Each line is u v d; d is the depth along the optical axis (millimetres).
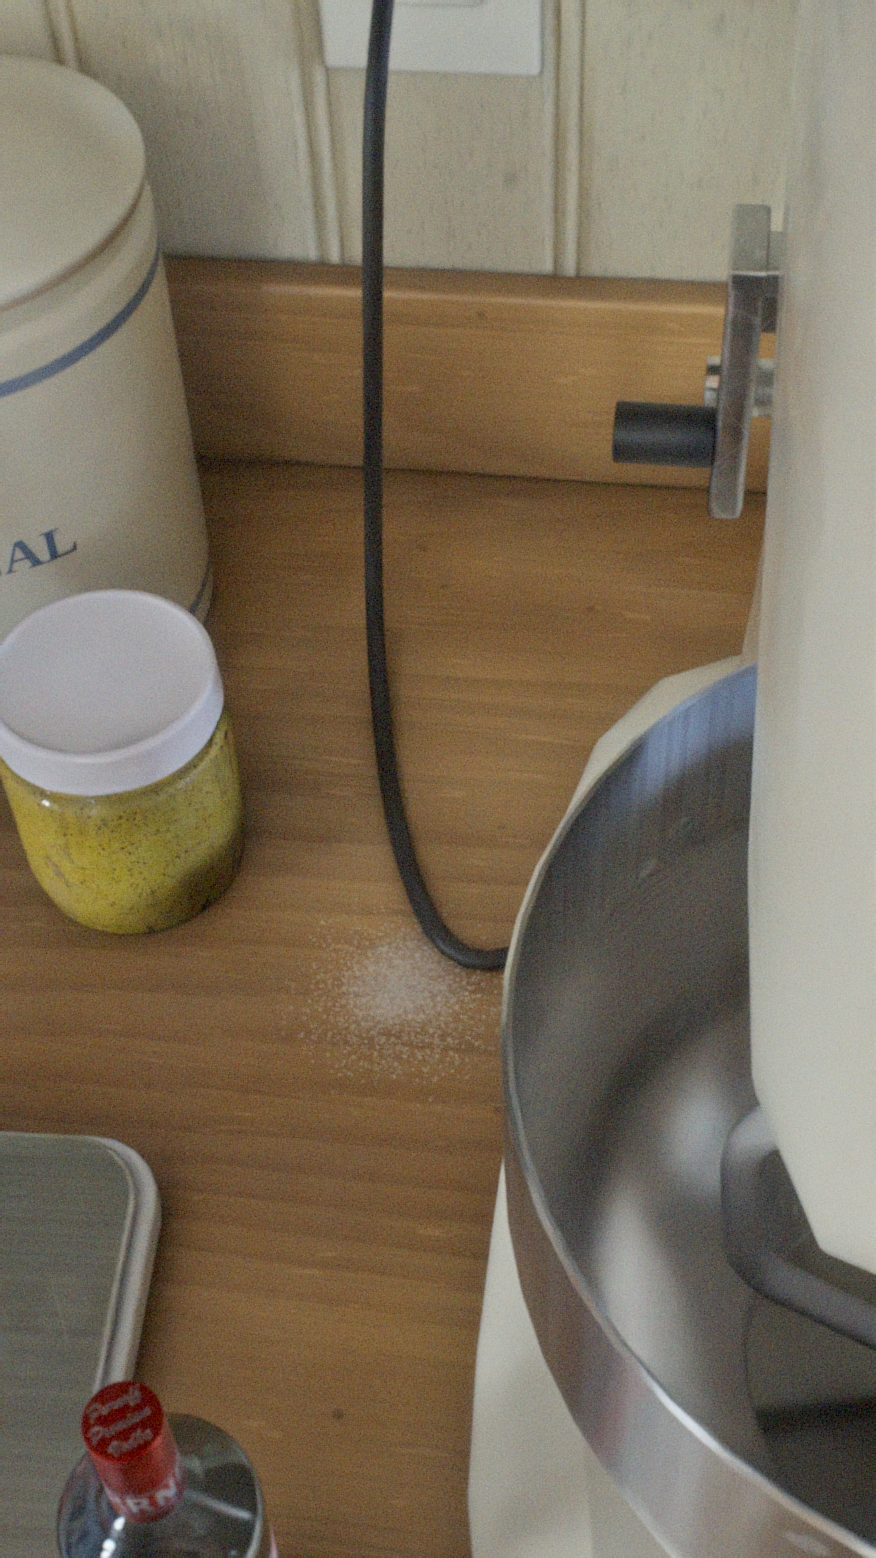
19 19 629
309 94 636
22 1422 474
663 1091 452
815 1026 230
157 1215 521
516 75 617
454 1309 514
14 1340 487
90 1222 507
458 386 692
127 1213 509
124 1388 341
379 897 602
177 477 625
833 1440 439
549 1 597
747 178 632
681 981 444
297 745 643
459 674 660
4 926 602
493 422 702
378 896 602
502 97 624
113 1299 494
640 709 601
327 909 600
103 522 597
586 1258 425
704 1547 319
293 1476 487
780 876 230
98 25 626
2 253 527
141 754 537
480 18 599
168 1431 342
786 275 309
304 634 676
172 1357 509
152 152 659
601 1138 435
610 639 667
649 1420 305
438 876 606
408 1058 564
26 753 539
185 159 659
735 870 437
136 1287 502
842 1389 446
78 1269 499
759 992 251
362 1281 520
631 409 428
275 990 581
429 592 686
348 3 602
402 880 601
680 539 697
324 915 598
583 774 597
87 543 598
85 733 541
